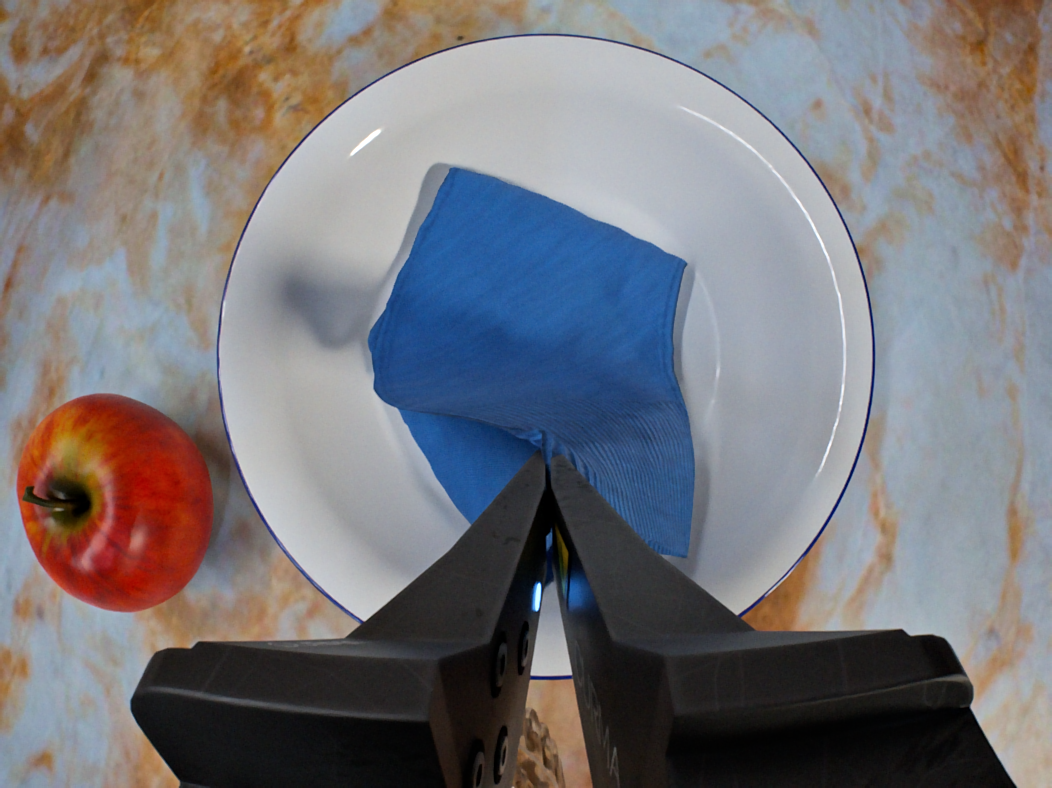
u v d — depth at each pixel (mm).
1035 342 211
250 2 239
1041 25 228
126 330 222
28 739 204
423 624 74
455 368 197
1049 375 210
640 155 204
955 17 230
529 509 102
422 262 211
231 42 236
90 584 156
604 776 81
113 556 156
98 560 155
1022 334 212
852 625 202
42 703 206
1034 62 226
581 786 199
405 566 179
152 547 164
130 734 204
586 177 215
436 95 189
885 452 209
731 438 200
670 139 195
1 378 222
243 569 211
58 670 207
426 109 190
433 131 197
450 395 177
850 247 175
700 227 208
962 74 226
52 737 204
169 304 223
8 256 229
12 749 204
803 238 180
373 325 215
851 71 227
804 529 166
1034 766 192
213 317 221
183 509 175
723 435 202
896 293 215
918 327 214
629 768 65
